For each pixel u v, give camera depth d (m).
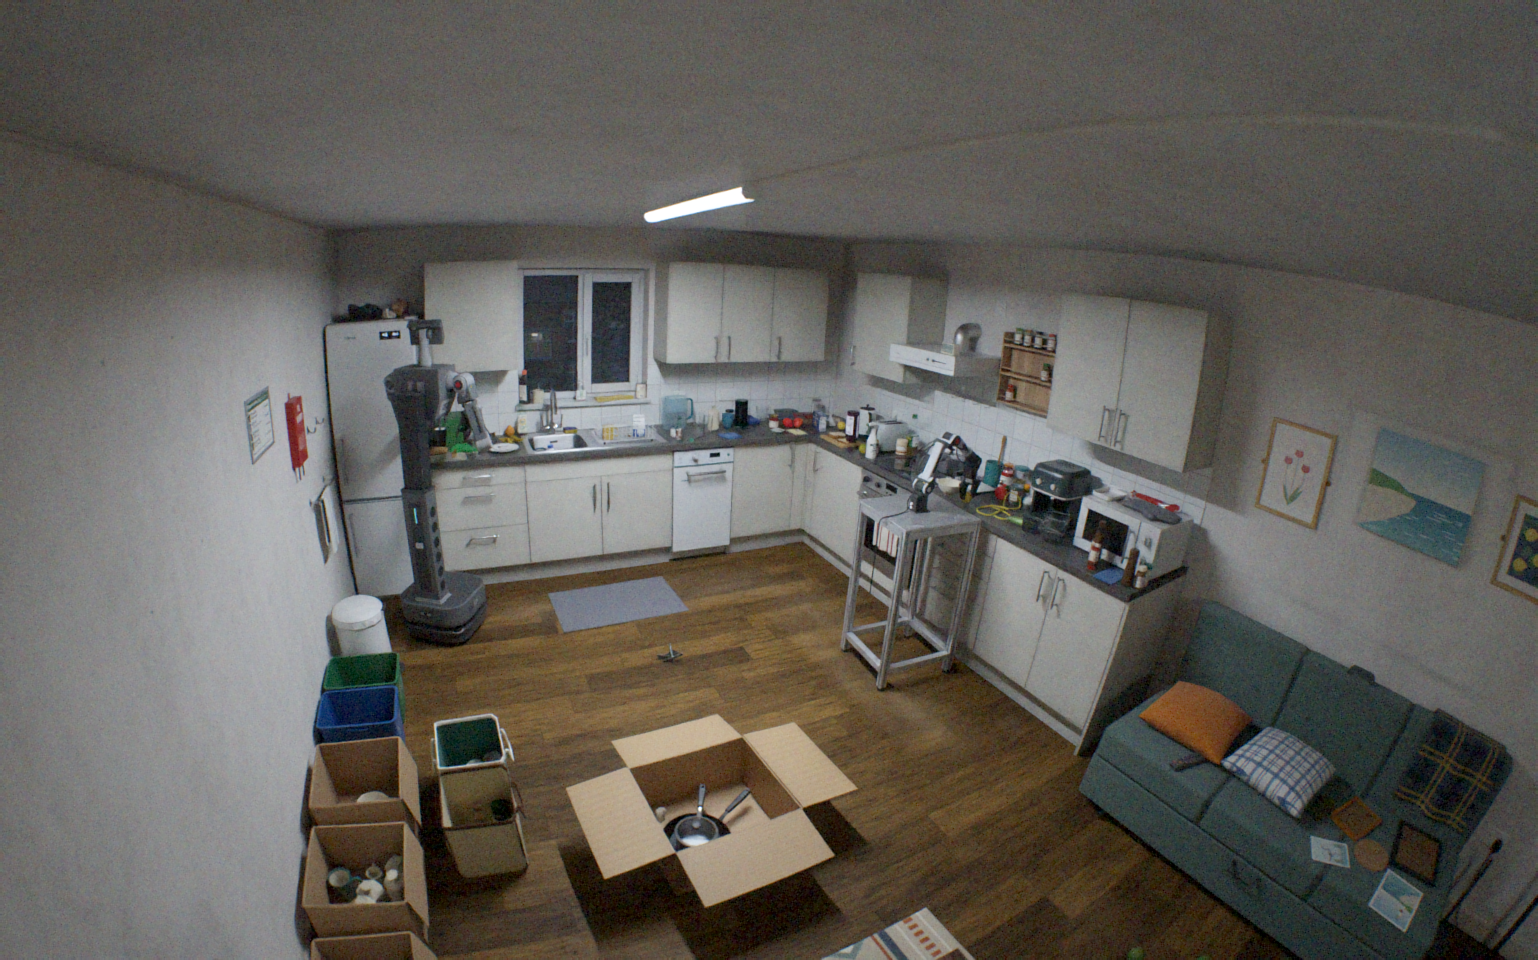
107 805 0.629
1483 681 1.135
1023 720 2.871
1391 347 1.562
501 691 2.941
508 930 1.640
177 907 0.723
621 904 1.824
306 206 2.049
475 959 1.499
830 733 2.821
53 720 0.547
